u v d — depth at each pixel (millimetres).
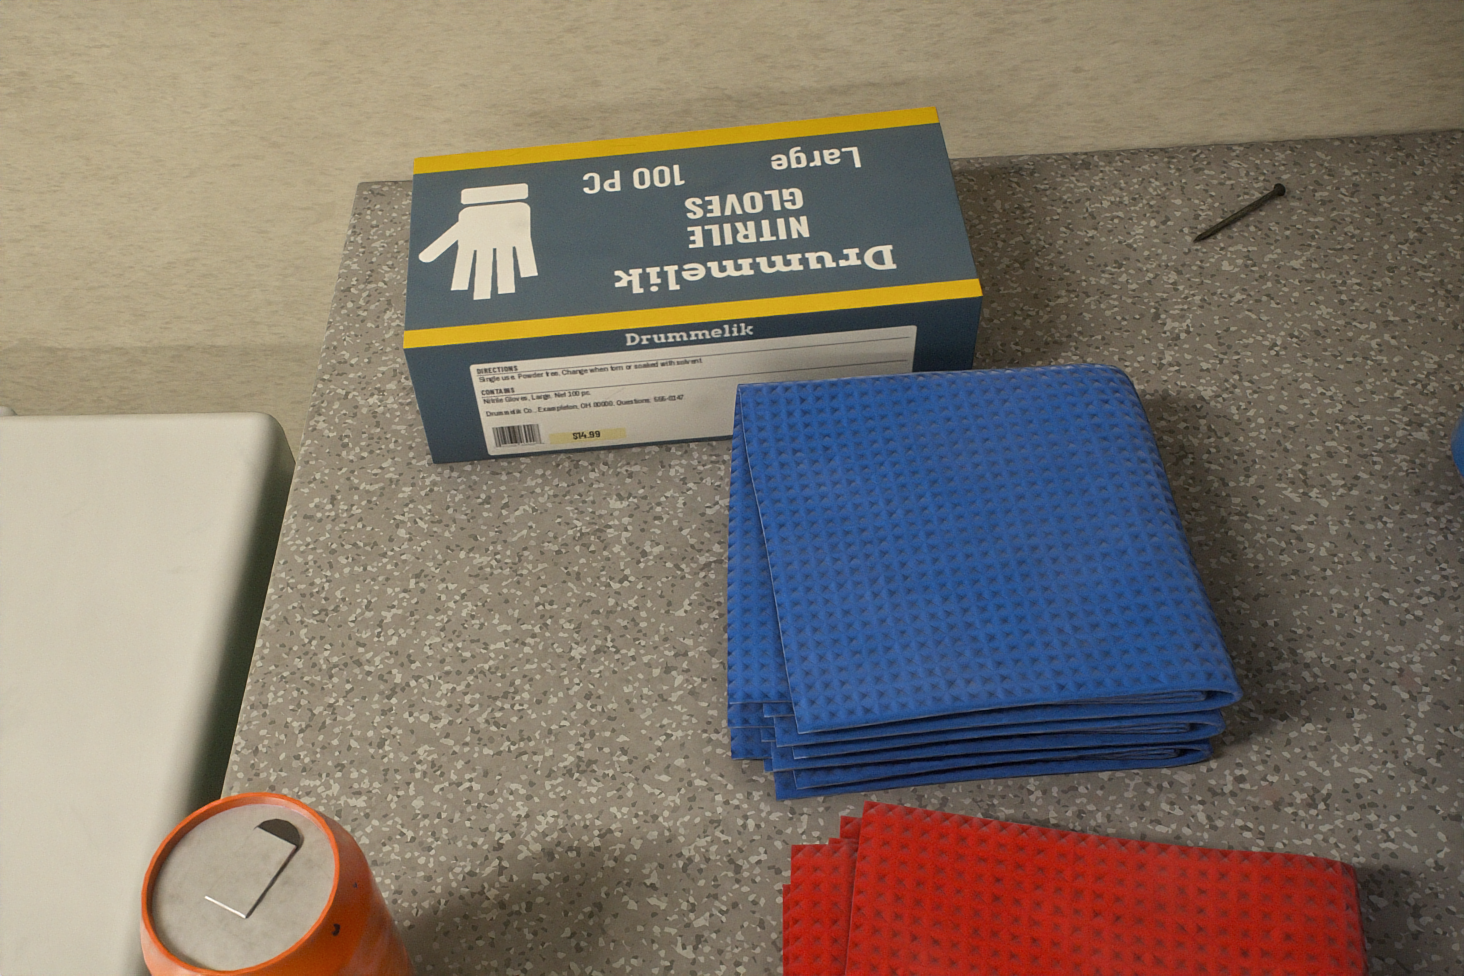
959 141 764
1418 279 687
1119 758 557
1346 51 717
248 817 441
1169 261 708
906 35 719
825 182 655
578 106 758
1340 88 732
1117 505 562
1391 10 700
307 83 757
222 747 701
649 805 567
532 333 617
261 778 589
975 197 745
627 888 549
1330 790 548
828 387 603
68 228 840
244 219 827
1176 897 473
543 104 759
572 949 537
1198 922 469
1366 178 727
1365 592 594
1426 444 633
